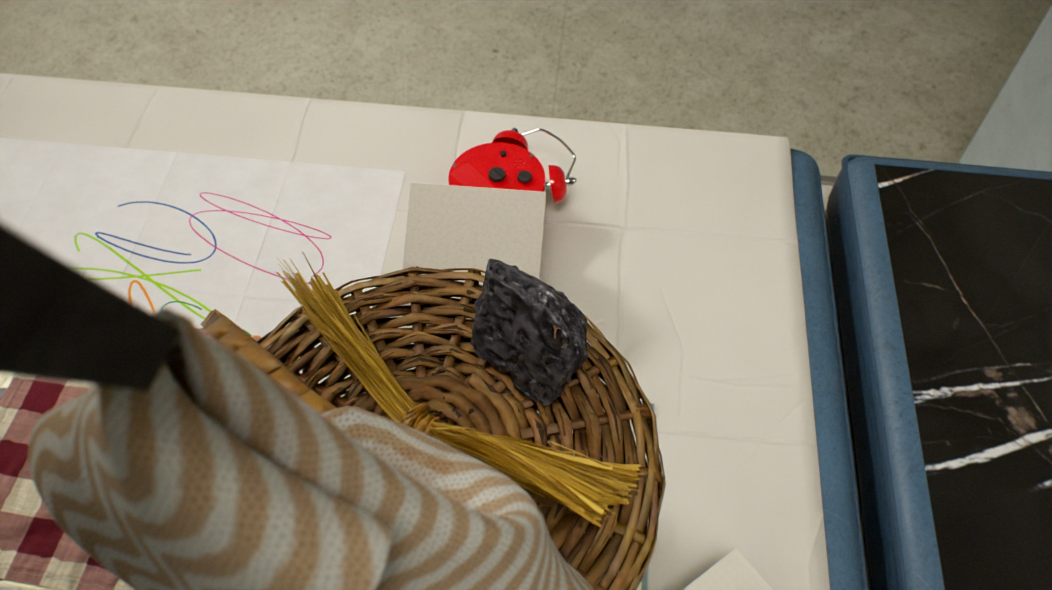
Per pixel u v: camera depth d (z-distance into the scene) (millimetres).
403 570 235
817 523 605
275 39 2136
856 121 2005
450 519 236
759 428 646
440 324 473
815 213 770
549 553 285
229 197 765
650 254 737
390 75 2068
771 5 2242
